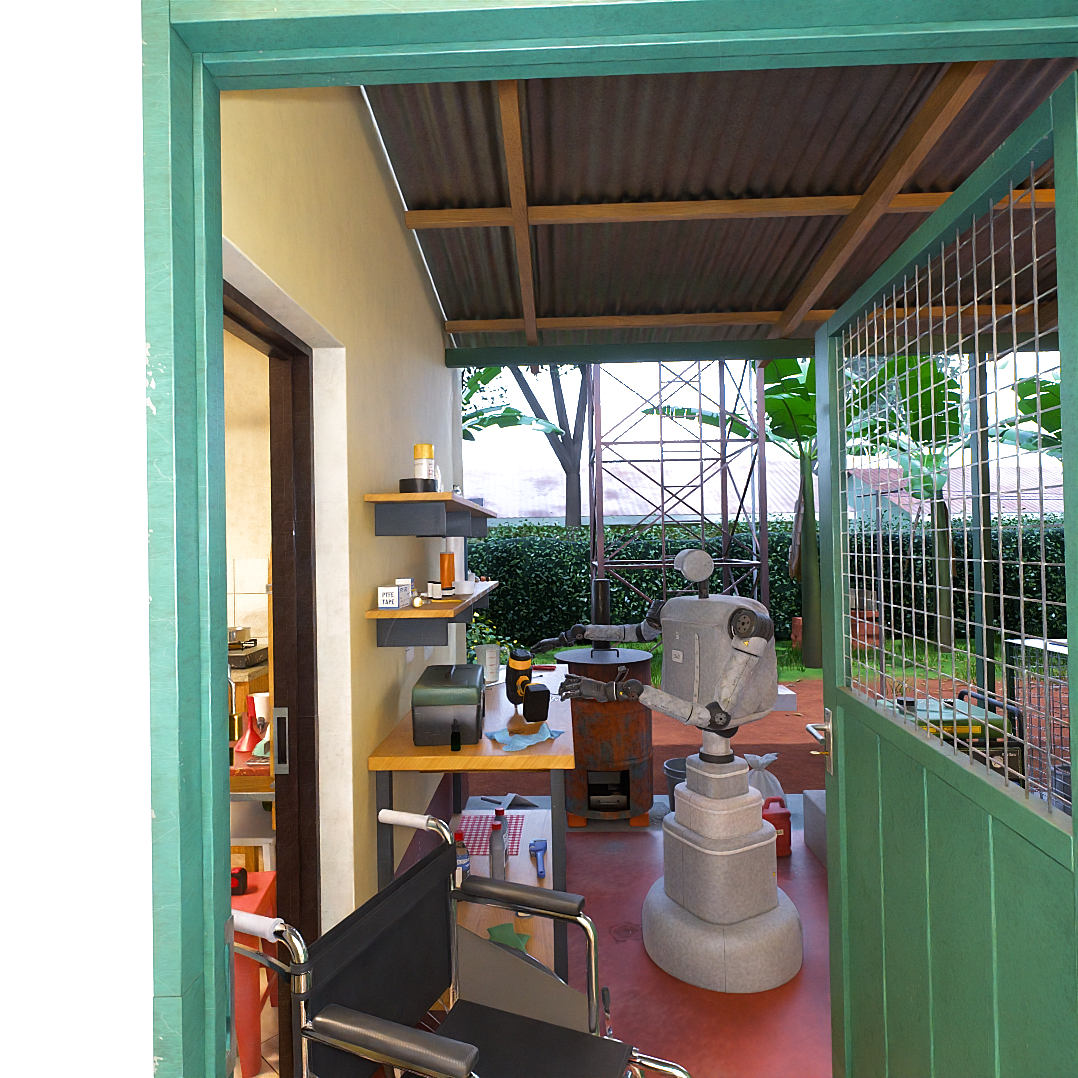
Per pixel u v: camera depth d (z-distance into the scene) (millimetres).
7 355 576
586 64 793
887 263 1357
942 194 2623
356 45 756
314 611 1879
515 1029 1466
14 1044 569
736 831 2488
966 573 1119
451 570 2701
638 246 2998
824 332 1753
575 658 3767
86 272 629
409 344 2736
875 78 2109
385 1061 1077
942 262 1175
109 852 645
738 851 2437
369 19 719
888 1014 1470
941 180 2586
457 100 2156
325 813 1891
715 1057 2047
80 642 612
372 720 2099
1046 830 894
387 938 1409
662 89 2140
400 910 1391
